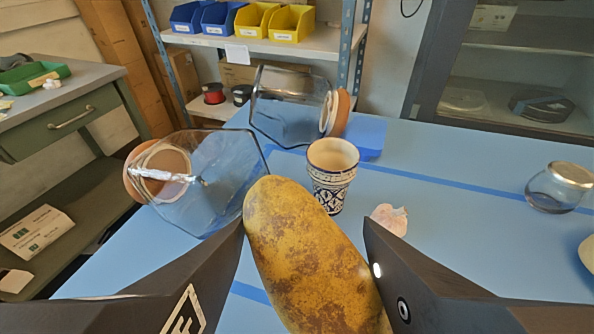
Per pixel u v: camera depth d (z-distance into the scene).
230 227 0.110
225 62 1.415
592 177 0.387
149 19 1.058
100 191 1.339
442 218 0.427
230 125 0.651
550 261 0.368
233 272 0.108
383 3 1.134
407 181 0.493
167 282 0.073
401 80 1.315
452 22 0.648
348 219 0.428
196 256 0.087
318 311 0.098
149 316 0.060
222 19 1.165
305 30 1.008
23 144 0.808
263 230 0.106
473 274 0.356
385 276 0.097
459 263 0.368
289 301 0.102
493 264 0.366
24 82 0.851
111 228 1.326
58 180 1.417
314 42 0.975
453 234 0.404
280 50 0.947
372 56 1.291
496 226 0.414
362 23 1.178
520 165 0.522
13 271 0.983
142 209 0.451
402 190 0.475
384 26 1.189
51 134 0.871
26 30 1.163
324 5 1.221
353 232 0.409
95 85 0.946
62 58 1.122
